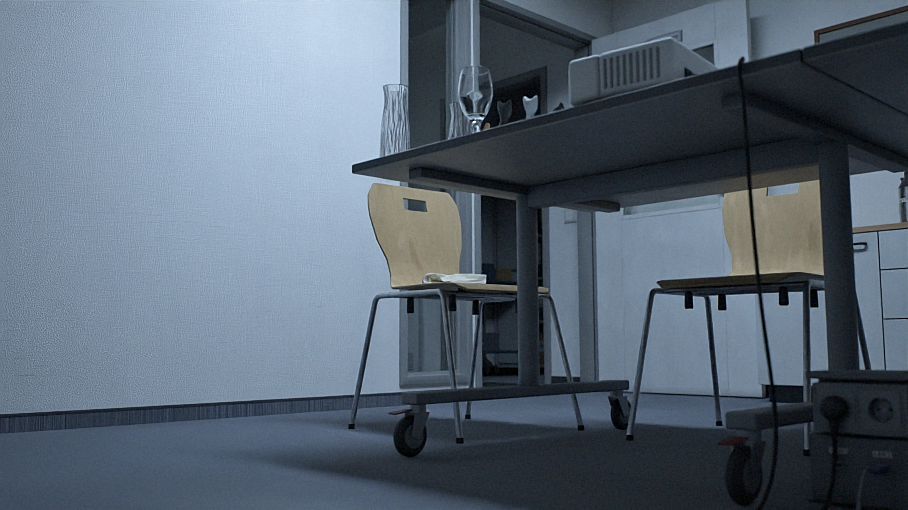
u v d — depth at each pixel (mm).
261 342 3253
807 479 1676
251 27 3329
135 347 2913
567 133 1779
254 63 3326
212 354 3109
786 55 1346
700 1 4621
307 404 3367
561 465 1890
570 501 1464
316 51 3537
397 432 2018
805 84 1443
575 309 5114
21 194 2696
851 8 4015
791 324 3669
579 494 1530
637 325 4495
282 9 3436
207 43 3192
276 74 3392
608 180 2183
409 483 1659
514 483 1653
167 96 3065
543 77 5413
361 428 2726
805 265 2518
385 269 3702
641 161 2059
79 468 1871
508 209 7124
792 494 1514
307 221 3441
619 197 2574
